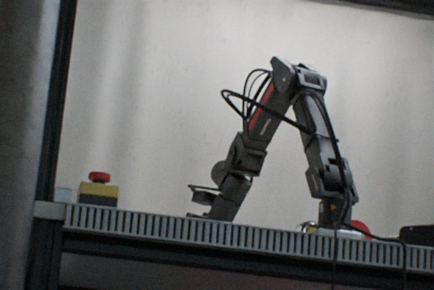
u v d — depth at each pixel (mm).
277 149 2960
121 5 2981
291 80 2291
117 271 2441
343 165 2162
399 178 3023
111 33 2954
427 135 3070
